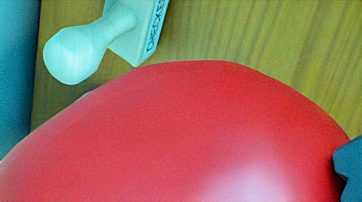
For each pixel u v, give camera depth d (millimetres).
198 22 505
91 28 480
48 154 125
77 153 124
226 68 134
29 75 659
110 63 572
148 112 126
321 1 445
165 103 127
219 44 504
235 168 119
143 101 129
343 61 457
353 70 456
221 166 119
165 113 125
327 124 130
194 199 117
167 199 117
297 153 122
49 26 590
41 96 638
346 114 474
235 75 132
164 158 121
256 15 476
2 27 594
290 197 118
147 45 514
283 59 481
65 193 120
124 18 494
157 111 126
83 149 124
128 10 496
